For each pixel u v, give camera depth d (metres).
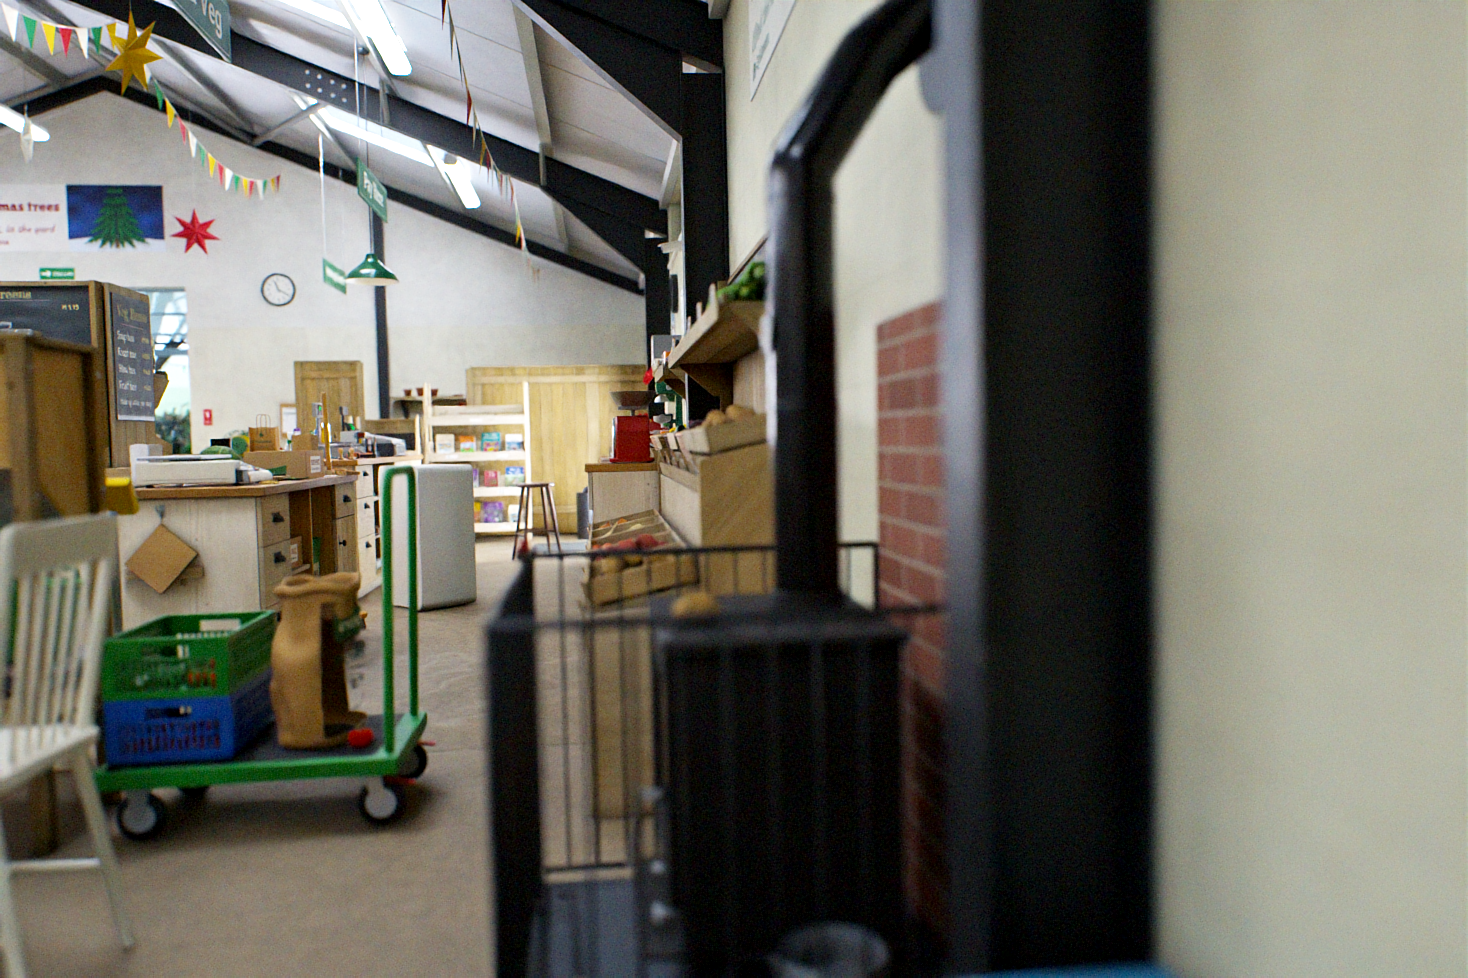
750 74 4.158
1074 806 1.279
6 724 2.707
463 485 6.589
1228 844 1.092
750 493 2.857
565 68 6.956
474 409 10.976
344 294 13.271
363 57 7.703
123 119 12.868
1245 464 1.045
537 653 1.433
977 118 1.168
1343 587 0.912
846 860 1.730
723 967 1.734
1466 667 0.784
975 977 1.241
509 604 1.776
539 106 7.544
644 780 2.857
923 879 2.113
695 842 1.698
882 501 2.344
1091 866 1.285
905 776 2.221
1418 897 0.836
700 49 5.003
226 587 4.091
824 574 1.879
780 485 1.887
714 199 5.042
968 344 1.207
